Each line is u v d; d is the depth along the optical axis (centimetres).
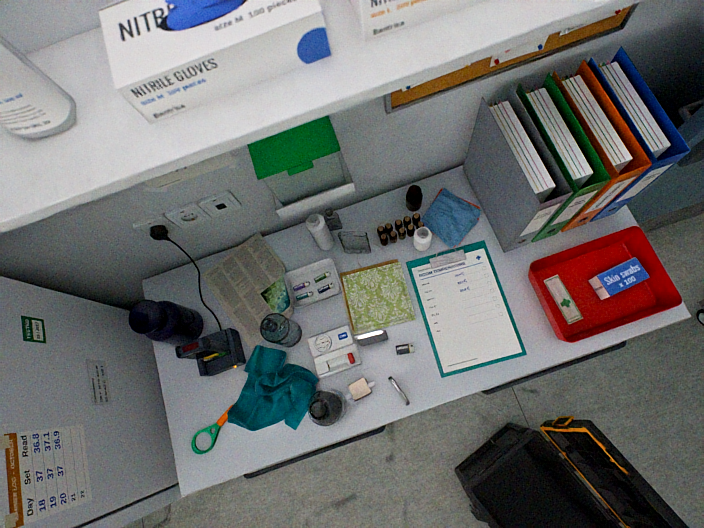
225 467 106.7
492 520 147.0
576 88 90.5
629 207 142.8
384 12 45.9
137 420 117.1
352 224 120.8
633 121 87.1
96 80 51.9
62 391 95.1
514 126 89.6
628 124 87.0
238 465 106.5
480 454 181.3
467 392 105.2
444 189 119.2
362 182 116.9
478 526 175.3
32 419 85.2
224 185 96.7
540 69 95.0
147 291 122.2
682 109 105.9
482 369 106.3
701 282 191.6
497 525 146.3
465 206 117.7
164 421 129.4
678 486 171.4
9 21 50.6
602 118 88.0
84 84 51.9
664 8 89.2
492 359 106.3
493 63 84.9
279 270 119.3
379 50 48.5
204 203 98.5
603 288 103.7
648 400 181.0
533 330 107.5
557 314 107.6
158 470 118.4
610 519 144.8
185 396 112.7
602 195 91.9
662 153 89.8
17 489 77.1
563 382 186.6
